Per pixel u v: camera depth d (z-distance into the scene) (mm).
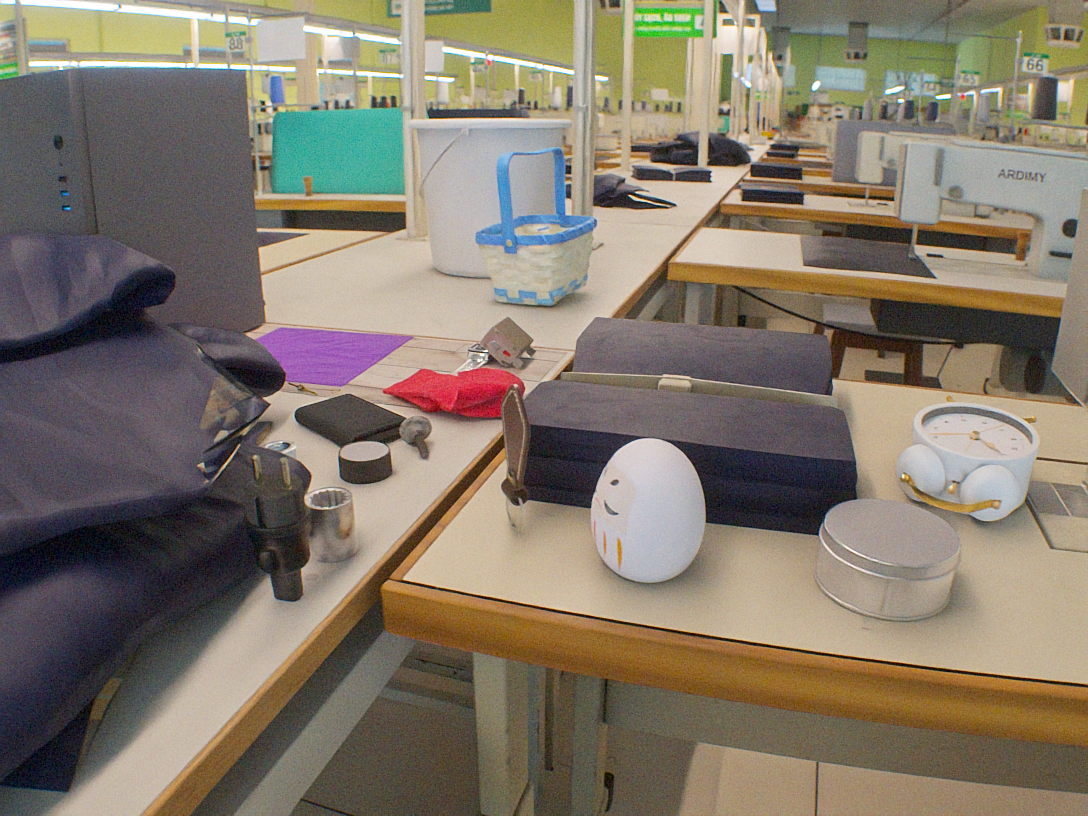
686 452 575
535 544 560
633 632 465
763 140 8996
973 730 418
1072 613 466
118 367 553
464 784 1262
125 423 486
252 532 456
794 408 641
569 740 1364
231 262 1021
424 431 710
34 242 604
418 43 1696
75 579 371
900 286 1484
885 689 426
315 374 901
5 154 784
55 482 404
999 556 536
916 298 1482
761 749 1001
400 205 2653
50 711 322
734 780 1268
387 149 2801
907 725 429
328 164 2878
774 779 1266
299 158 2910
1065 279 1574
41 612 348
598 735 1046
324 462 683
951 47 30163
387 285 1366
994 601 484
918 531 494
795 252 1754
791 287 1549
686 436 581
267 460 590
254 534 456
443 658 1304
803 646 449
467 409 778
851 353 3636
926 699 420
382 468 649
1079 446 724
